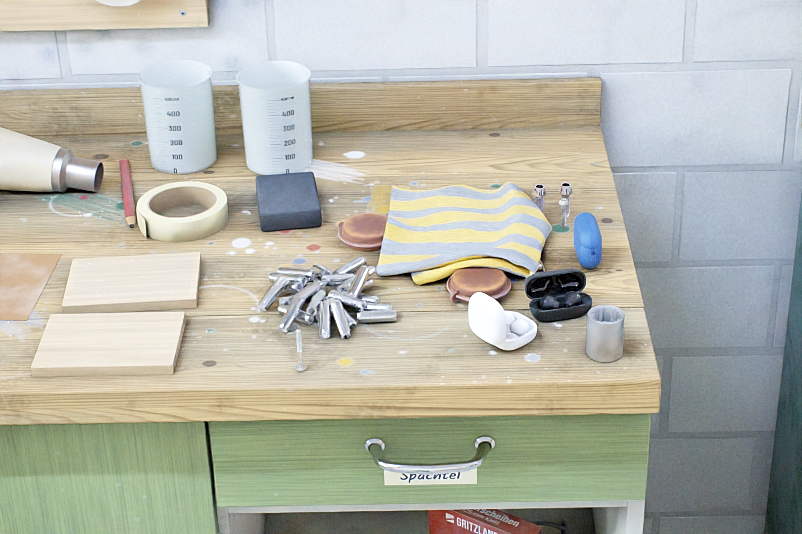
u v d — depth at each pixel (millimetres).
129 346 1591
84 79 2034
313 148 2001
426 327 1629
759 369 2247
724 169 2091
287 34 2000
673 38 1999
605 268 1723
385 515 2064
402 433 1613
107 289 1689
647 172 2094
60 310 1678
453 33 1998
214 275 1732
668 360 2242
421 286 1700
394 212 1840
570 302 1627
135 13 1965
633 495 1650
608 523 1871
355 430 1611
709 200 2113
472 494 1651
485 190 1885
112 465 1636
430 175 1927
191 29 1997
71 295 1680
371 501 1657
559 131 2024
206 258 1765
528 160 1955
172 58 2017
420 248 1746
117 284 1698
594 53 2010
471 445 1620
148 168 1964
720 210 2120
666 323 2210
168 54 2015
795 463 2124
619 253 1750
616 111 2050
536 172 1927
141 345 1592
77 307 1664
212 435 1616
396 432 1612
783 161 2085
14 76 2031
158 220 1793
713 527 2390
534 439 1615
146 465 1635
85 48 2011
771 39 1999
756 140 2069
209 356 1593
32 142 1890
